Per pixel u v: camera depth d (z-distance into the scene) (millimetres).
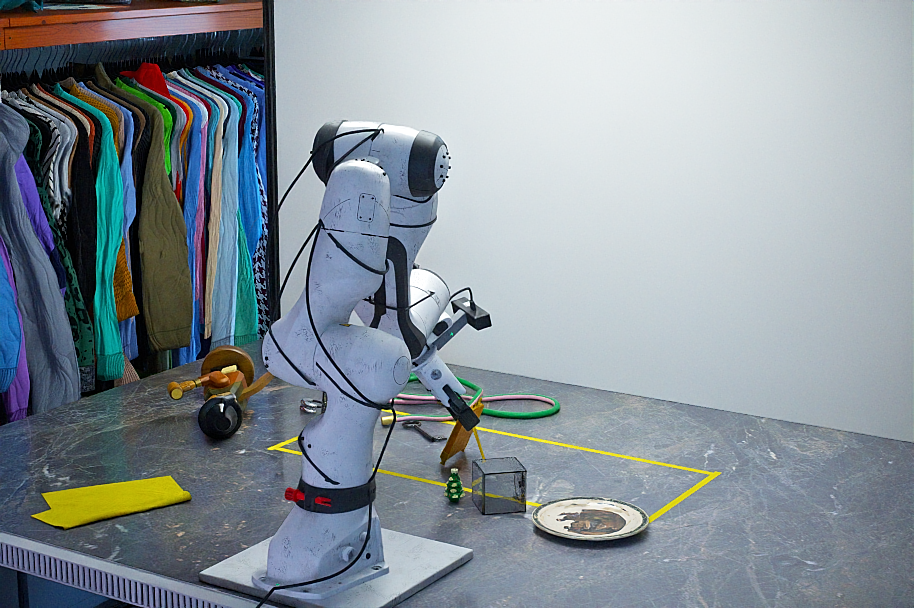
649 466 3085
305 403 3397
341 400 2452
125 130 3832
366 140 2530
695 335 3439
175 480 2999
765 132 3269
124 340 3857
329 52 3799
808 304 3291
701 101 3329
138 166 3913
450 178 3689
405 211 2688
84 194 3681
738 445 3210
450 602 2469
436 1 3617
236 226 4124
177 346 3978
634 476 3029
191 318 3958
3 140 3487
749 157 3297
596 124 3466
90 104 3811
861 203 3192
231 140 4123
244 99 4188
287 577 2474
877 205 3176
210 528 2764
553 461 3111
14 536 2733
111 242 3731
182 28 4014
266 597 2434
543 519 2774
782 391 3358
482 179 3644
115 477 3013
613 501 2852
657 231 3439
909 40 3081
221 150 4078
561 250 3572
